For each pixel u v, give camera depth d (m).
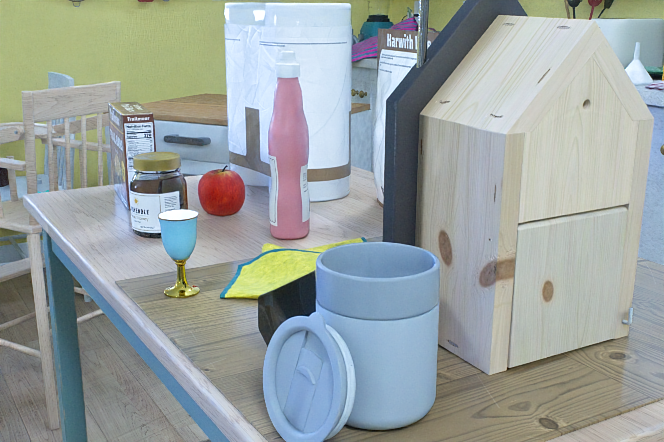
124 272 0.878
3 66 3.534
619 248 0.671
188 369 0.648
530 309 0.634
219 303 0.781
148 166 0.981
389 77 1.103
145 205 0.988
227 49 1.255
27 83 3.599
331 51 1.130
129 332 0.883
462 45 0.670
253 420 0.564
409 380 0.536
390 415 0.538
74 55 3.673
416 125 0.667
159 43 3.855
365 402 0.536
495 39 0.661
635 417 0.574
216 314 0.754
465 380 0.623
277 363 0.557
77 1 3.602
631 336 0.705
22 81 3.587
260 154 1.220
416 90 0.658
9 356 2.750
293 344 0.545
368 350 0.526
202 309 0.766
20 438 2.237
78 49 3.675
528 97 0.588
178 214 0.806
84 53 3.692
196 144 2.684
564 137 0.608
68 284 1.243
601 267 0.665
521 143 0.588
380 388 0.532
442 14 4.087
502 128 0.585
